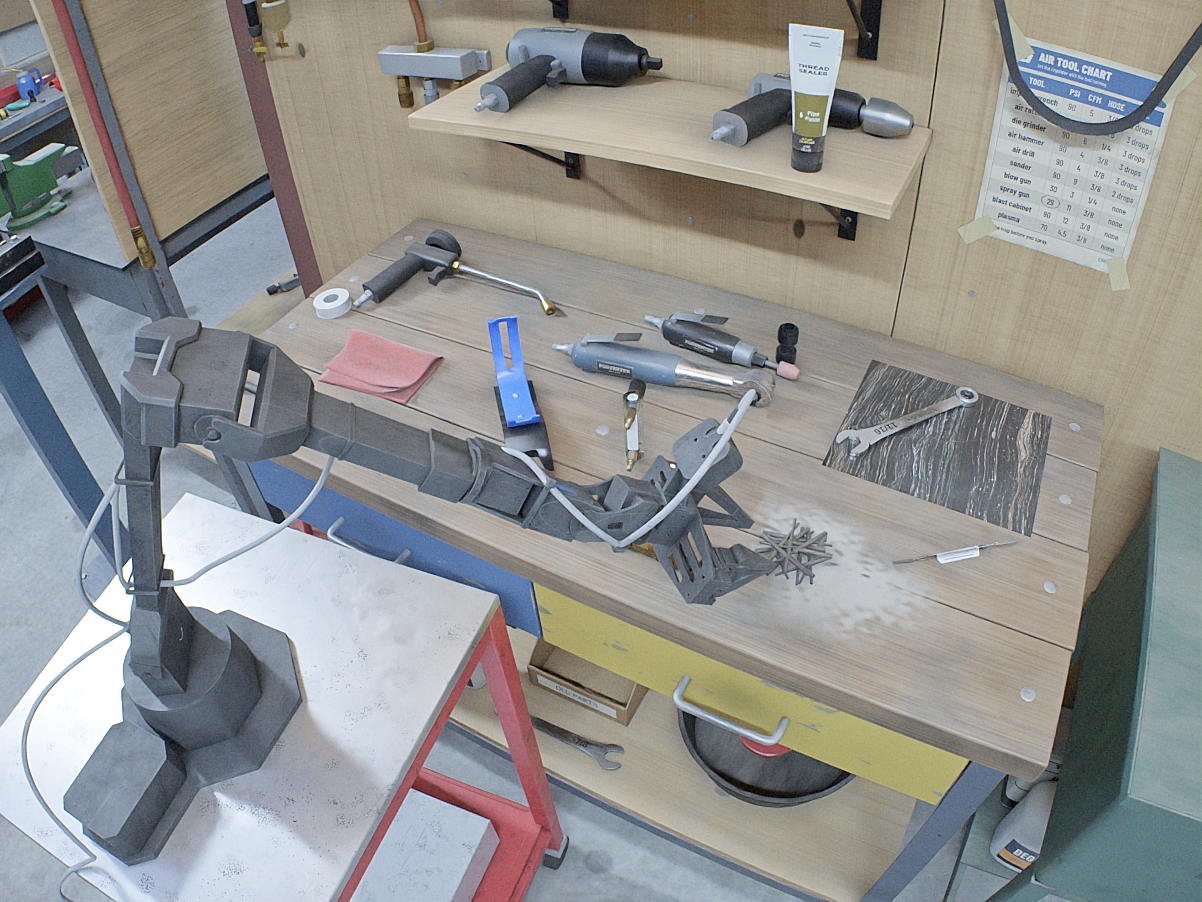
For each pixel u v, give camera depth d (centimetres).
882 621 76.2
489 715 145.0
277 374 54.5
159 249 142.2
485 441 66.8
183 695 68.1
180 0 125.2
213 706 69.5
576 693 142.5
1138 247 81.6
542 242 130.3
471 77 114.8
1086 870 74.3
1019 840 117.5
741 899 137.5
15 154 291.1
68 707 75.6
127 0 115.6
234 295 297.4
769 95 84.1
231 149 151.0
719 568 69.4
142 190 135.5
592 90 97.4
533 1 101.1
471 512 89.0
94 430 243.9
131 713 74.5
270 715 74.7
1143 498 102.1
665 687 93.7
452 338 112.6
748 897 137.7
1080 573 78.2
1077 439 92.6
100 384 204.8
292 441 53.1
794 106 73.9
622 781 134.7
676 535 72.2
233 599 86.3
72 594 194.1
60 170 166.1
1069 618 74.3
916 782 80.9
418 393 104.2
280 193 156.4
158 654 63.2
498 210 130.3
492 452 64.7
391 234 147.2
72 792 63.1
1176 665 69.4
